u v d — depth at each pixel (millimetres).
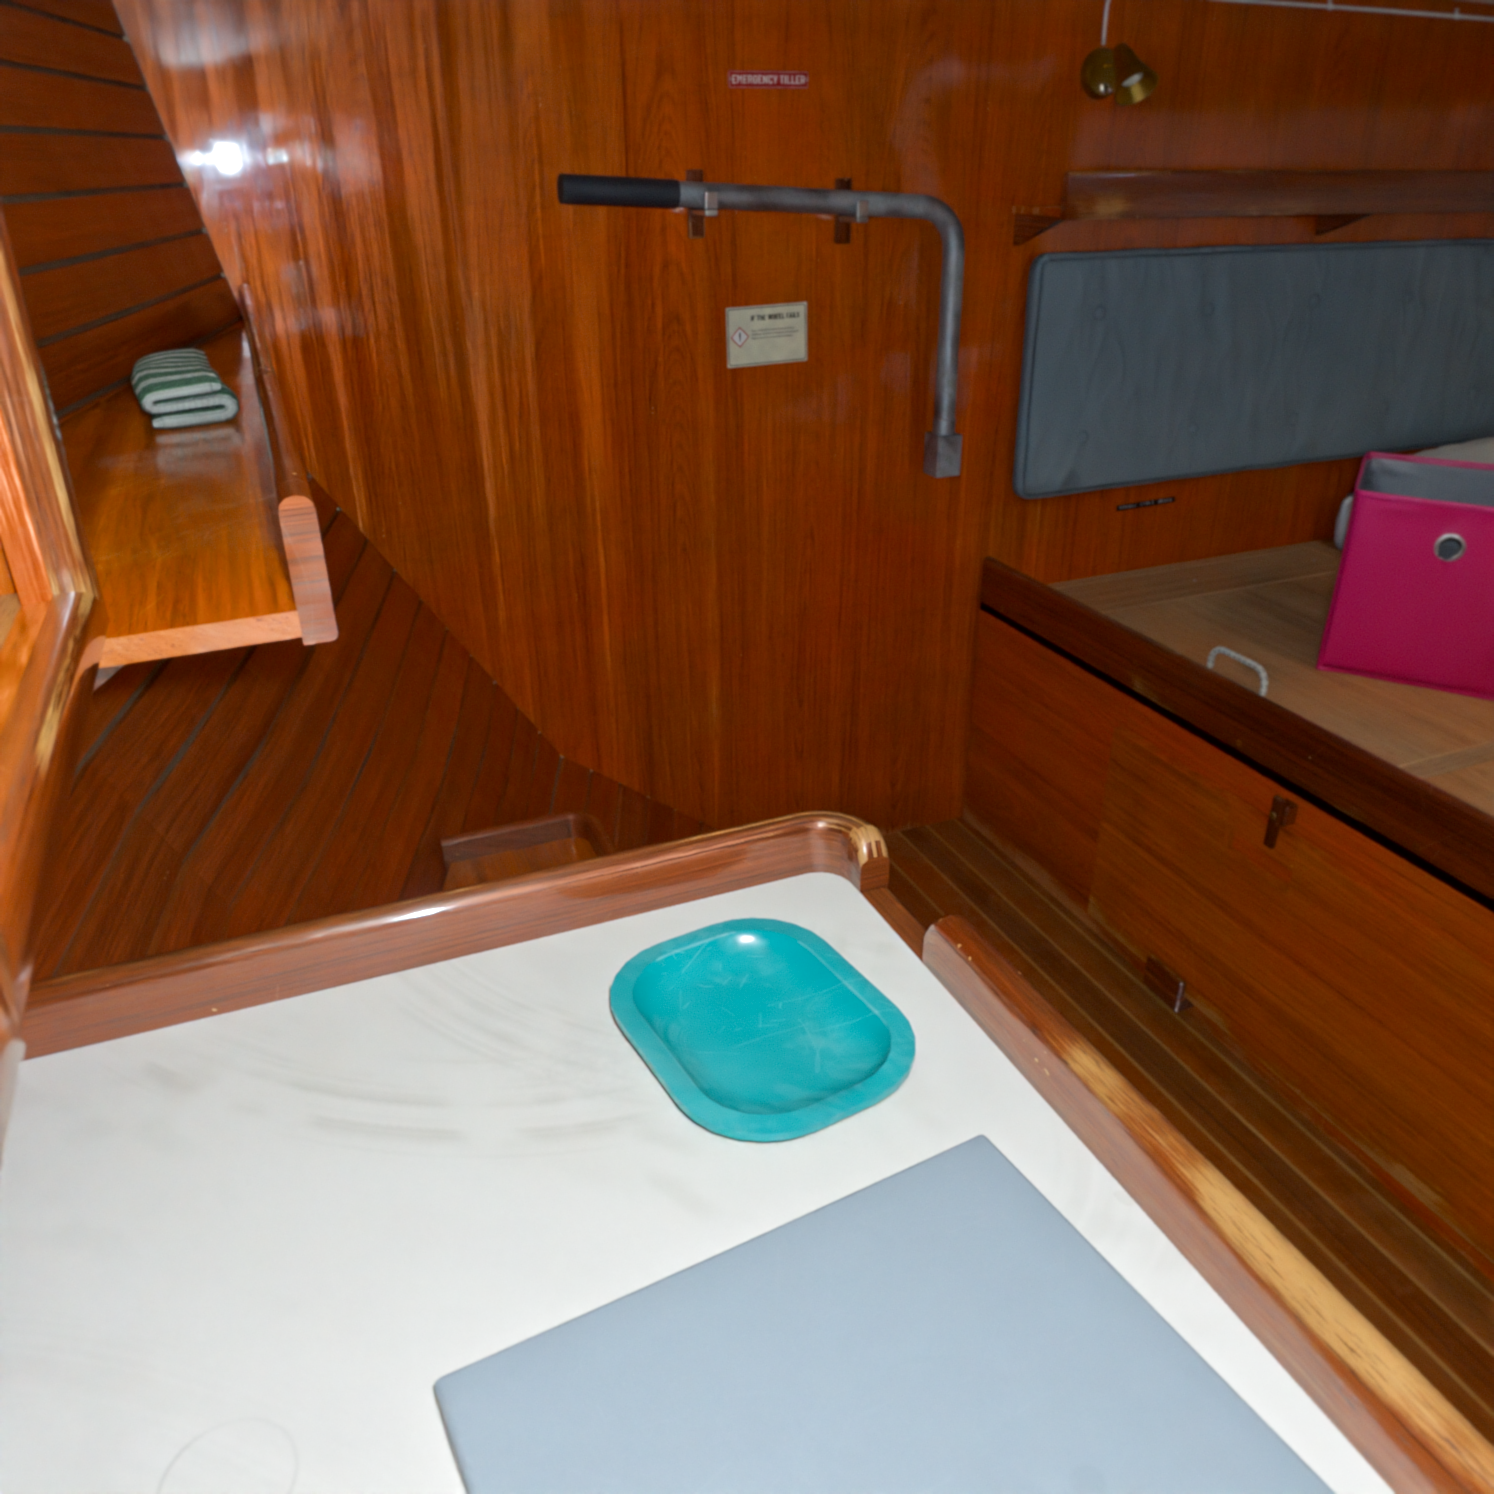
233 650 1119
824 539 1930
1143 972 1853
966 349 1883
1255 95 1888
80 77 1135
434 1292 431
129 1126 507
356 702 1308
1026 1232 423
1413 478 1834
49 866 294
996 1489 340
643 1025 540
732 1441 355
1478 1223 1311
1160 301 1932
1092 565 2168
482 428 1646
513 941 622
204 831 942
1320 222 2032
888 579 2010
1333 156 1995
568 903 625
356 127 1433
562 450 1703
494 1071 536
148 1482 366
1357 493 1646
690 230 1629
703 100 1574
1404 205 1911
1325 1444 372
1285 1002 1541
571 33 1479
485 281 1566
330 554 1486
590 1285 433
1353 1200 1444
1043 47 1721
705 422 1768
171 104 1350
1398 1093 1389
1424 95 2014
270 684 1148
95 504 676
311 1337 414
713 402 1759
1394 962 1361
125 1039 558
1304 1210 1432
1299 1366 388
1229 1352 403
